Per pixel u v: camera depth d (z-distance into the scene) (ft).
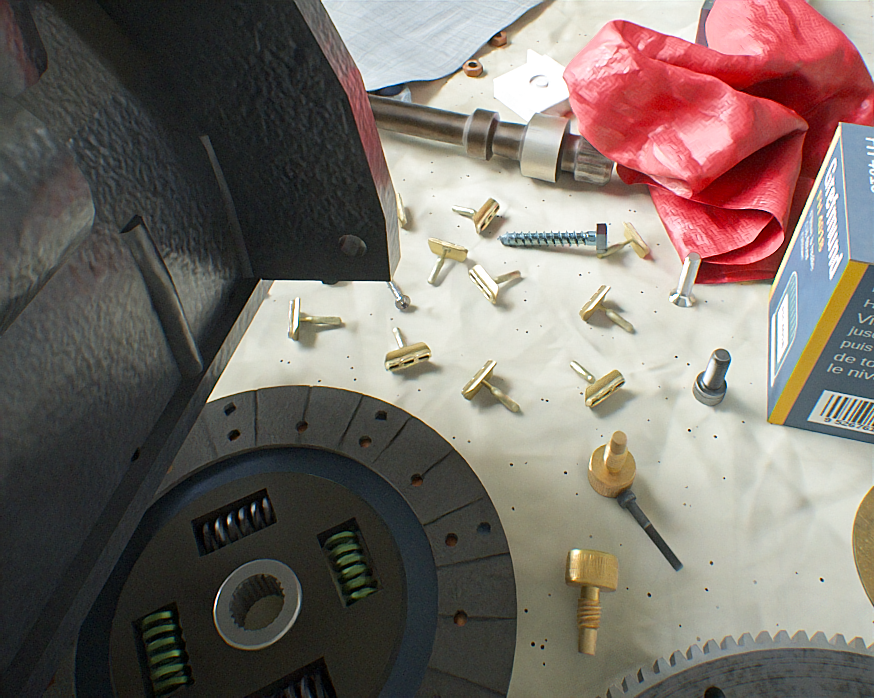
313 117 0.973
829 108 1.653
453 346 1.405
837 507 1.199
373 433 1.219
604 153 1.549
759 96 1.684
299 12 0.880
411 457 1.191
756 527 1.180
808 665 0.994
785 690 0.975
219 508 1.138
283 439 1.214
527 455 1.262
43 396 0.781
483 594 1.057
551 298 1.474
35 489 0.785
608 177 1.607
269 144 1.015
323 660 1.016
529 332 1.423
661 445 1.271
